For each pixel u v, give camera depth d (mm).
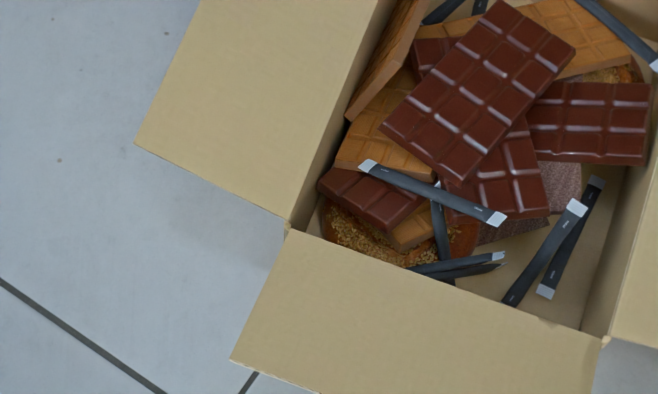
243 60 740
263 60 745
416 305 699
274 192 725
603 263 818
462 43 806
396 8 892
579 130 795
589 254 842
